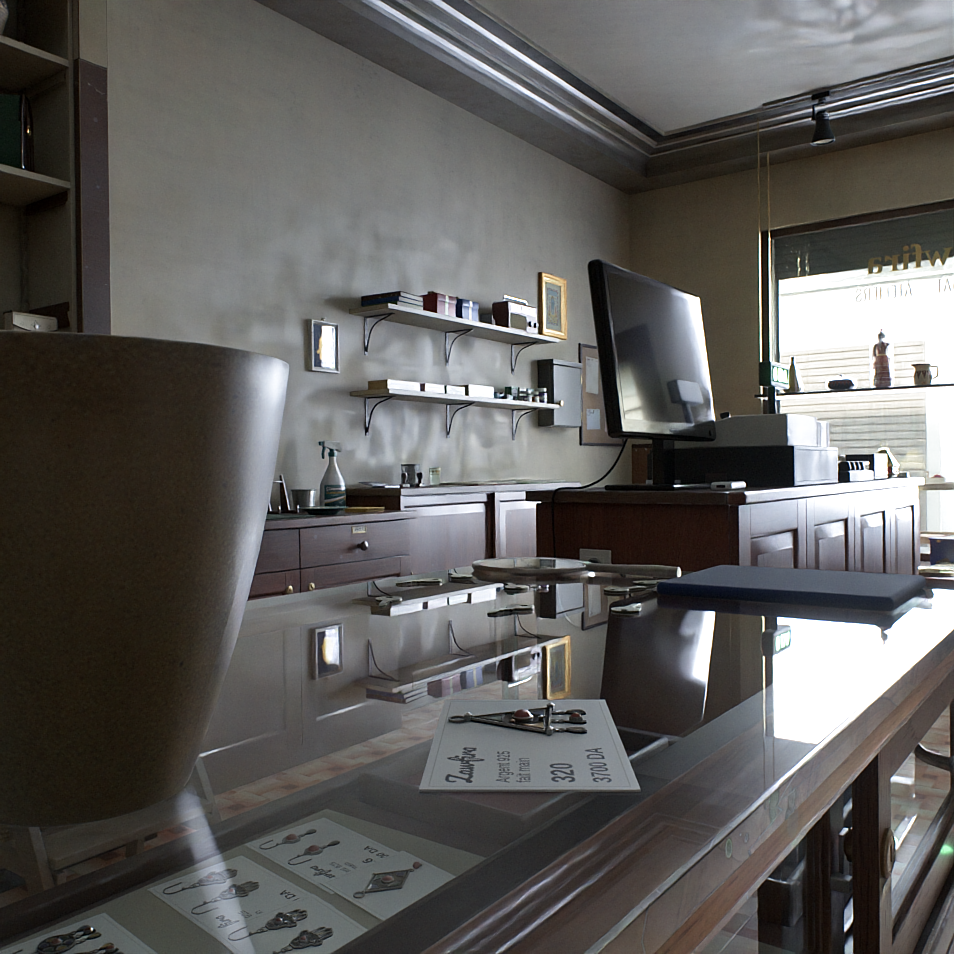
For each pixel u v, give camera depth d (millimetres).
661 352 2162
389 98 3911
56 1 2491
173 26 3036
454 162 4281
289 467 3439
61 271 2493
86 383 264
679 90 4542
